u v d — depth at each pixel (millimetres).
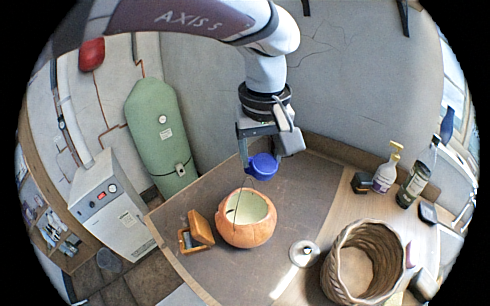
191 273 220
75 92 480
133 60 800
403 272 77
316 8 264
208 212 353
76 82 449
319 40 342
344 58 325
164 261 913
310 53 392
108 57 610
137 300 523
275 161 300
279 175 455
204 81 816
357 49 276
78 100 537
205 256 256
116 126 919
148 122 820
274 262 241
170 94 888
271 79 139
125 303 438
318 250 243
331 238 266
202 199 389
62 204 471
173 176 1118
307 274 210
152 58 960
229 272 228
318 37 337
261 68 131
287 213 339
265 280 211
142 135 850
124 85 870
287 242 276
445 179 153
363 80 322
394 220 247
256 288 198
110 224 609
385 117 322
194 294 297
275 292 187
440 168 176
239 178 454
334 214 318
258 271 228
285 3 308
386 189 315
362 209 311
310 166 481
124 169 1135
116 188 626
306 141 571
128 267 767
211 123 986
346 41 284
